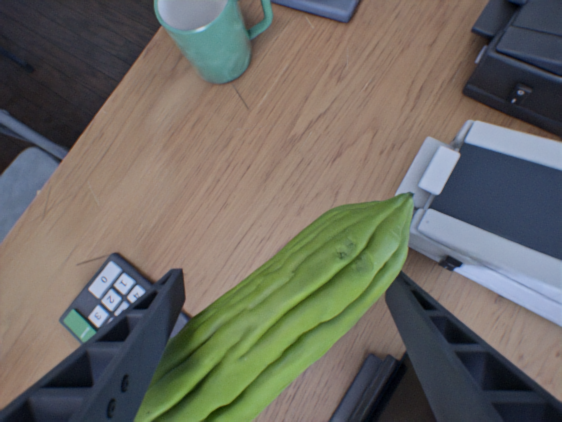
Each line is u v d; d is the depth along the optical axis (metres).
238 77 0.437
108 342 0.083
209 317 0.107
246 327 0.099
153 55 0.465
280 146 0.408
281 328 0.098
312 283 0.097
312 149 0.400
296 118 0.412
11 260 0.433
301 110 0.413
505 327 0.331
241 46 0.399
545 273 0.249
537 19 0.305
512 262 0.259
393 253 0.104
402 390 0.291
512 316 0.332
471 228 0.275
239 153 0.414
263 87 0.428
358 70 0.412
